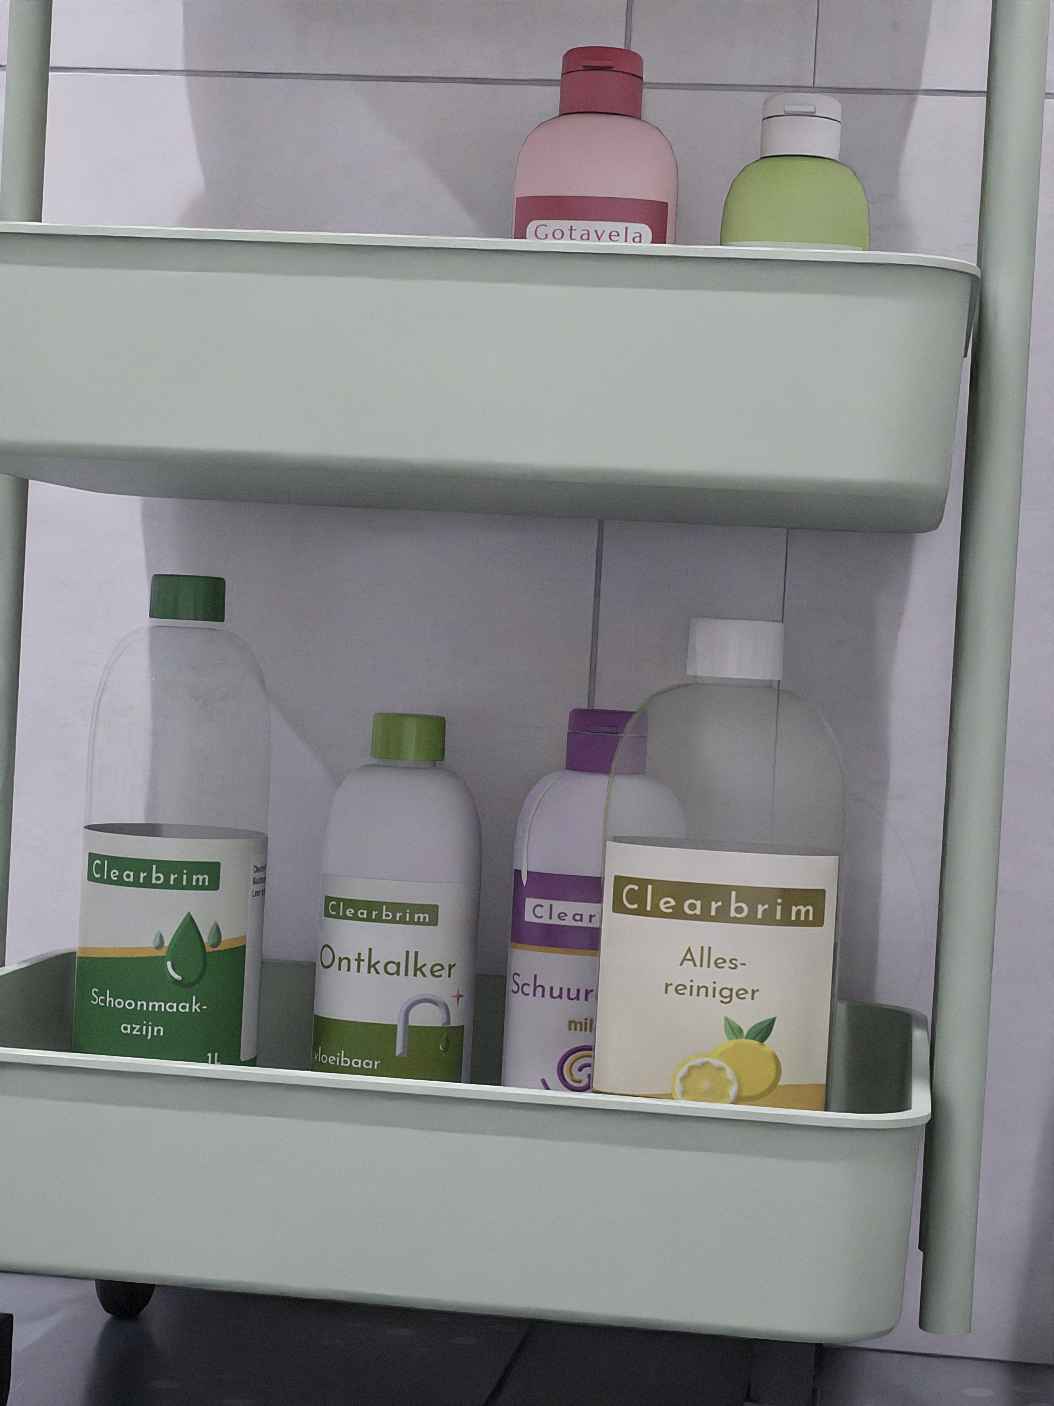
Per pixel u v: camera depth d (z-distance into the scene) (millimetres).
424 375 993
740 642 1117
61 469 1106
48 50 1244
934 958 1307
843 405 972
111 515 1359
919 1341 1312
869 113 1303
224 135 1347
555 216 1212
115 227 1002
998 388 1041
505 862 1335
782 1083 1110
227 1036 1209
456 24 1330
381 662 1342
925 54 1299
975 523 1045
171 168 1352
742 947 1108
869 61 1303
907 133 1301
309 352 998
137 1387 1186
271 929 1352
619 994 1122
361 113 1338
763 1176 980
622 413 983
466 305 989
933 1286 1053
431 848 1214
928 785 1306
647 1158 986
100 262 1007
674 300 978
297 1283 1008
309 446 1001
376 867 1216
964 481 1190
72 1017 1324
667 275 978
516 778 1334
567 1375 1243
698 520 1251
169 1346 1255
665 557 1321
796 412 975
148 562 1357
